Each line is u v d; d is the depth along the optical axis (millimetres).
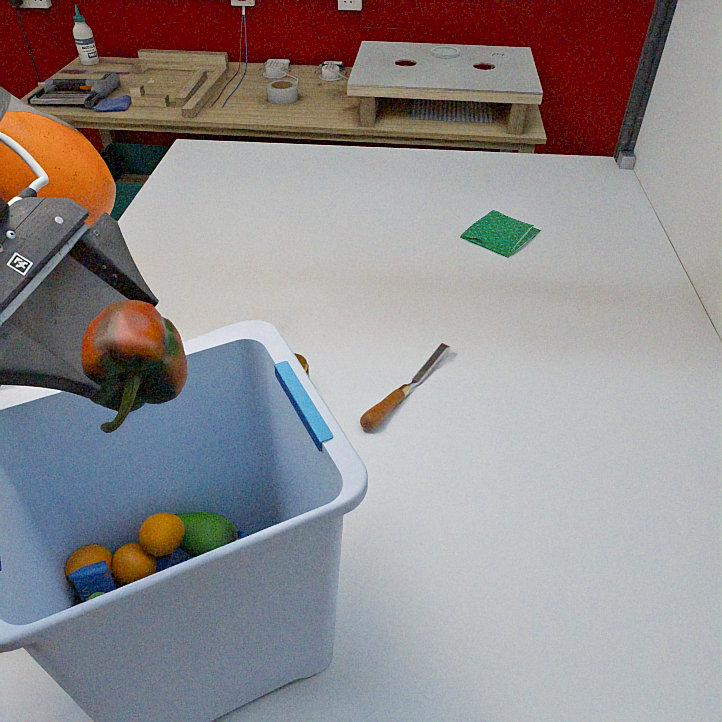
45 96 2225
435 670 779
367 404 1109
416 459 1020
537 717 740
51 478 698
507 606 840
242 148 1871
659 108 1623
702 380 1159
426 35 2471
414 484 984
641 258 1454
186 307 1309
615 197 1666
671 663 787
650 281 1387
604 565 884
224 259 1440
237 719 737
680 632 815
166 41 2587
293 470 731
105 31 2586
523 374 1168
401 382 1150
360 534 918
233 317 1285
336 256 1452
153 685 608
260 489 851
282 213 1593
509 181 1728
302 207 1616
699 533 923
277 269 1412
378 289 1359
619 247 1488
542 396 1126
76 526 748
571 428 1071
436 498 965
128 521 779
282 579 592
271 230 1533
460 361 1193
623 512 949
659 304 1327
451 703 751
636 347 1225
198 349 698
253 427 788
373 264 1429
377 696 756
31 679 768
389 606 839
